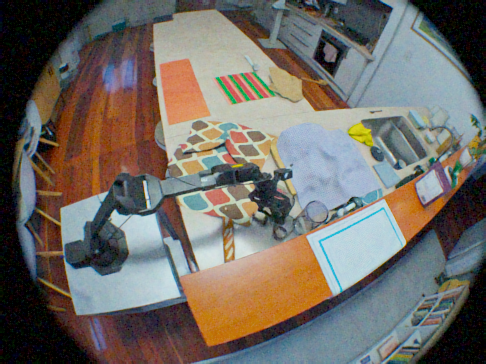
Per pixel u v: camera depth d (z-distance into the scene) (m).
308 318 1.434
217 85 1.202
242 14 4.530
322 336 1.359
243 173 0.562
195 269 1.520
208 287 0.489
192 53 1.394
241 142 1.005
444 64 1.243
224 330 0.438
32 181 0.991
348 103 2.832
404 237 0.635
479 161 1.200
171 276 0.662
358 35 2.349
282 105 1.189
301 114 1.176
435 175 0.641
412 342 0.986
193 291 0.477
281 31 3.487
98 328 1.077
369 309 1.498
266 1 3.437
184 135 0.982
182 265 1.382
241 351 1.240
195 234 0.768
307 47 3.053
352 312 1.480
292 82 1.291
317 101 2.738
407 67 1.735
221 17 1.956
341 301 1.526
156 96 2.370
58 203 1.506
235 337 0.432
